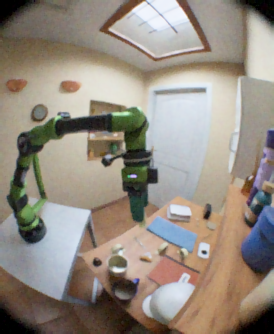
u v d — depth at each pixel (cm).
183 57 91.3
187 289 11.8
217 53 59.0
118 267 33.9
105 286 24.4
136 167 21.7
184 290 11.7
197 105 121.6
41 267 20.8
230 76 70.5
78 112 111.9
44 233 36.5
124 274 29.8
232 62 59.7
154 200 203.2
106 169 166.4
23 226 27.7
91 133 139.0
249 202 17.7
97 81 111.5
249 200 17.9
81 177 140.4
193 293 5.5
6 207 66.3
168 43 85.0
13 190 23.6
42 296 26.8
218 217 66.1
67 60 73.4
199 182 130.7
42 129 20.4
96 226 141.0
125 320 28.4
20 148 19.3
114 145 171.2
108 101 133.5
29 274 15.0
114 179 183.2
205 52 66.4
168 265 35.1
